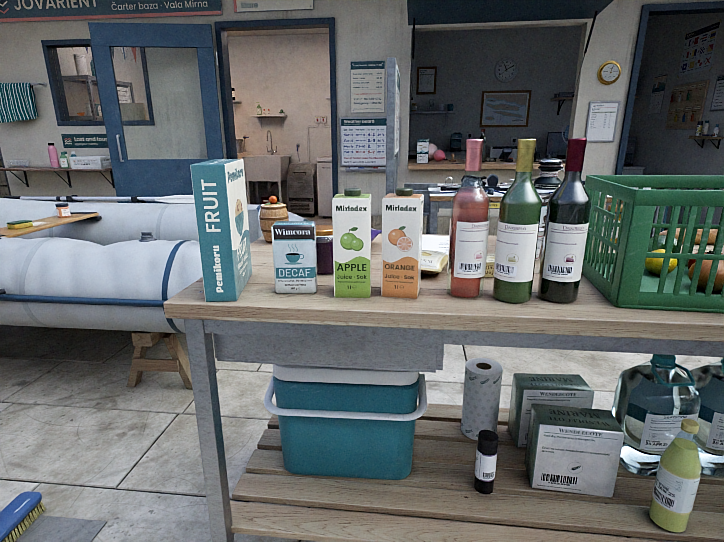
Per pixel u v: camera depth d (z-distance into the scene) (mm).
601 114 3896
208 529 1433
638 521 1141
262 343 983
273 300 922
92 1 4121
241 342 989
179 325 1864
